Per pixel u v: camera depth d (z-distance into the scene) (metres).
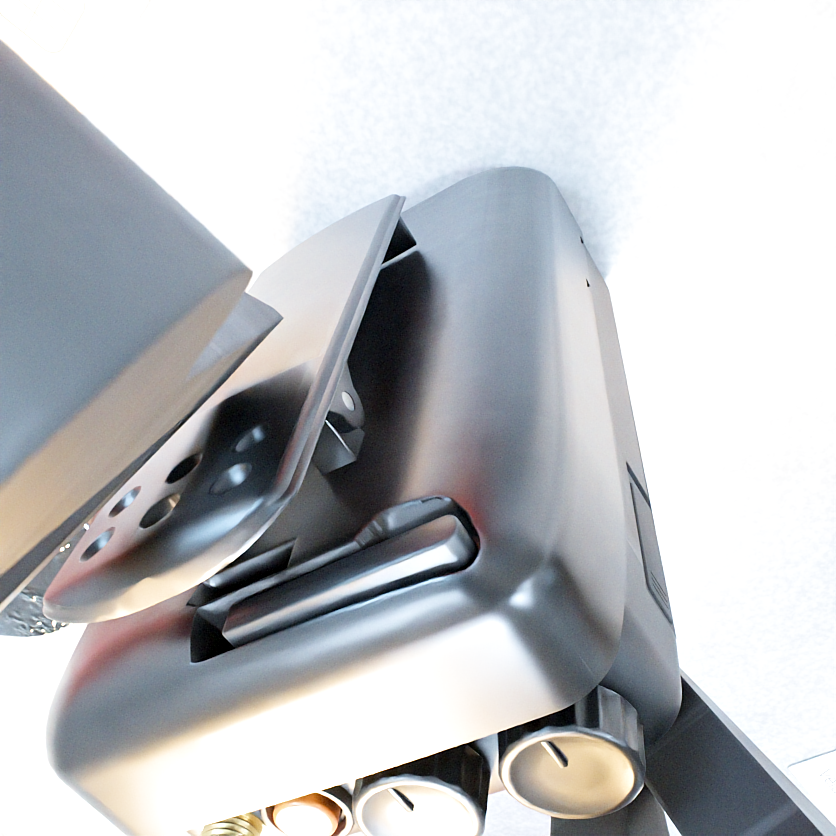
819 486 0.179
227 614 0.076
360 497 0.076
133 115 0.154
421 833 0.082
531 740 0.073
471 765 0.080
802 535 0.186
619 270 0.160
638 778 0.074
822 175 0.147
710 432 0.175
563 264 0.117
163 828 0.084
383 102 0.149
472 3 0.139
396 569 0.067
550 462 0.074
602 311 0.136
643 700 0.077
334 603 0.070
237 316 0.063
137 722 0.077
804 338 0.163
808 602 0.195
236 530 0.065
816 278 0.157
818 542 0.187
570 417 0.082
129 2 0.144
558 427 0.079
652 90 0.143
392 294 0.118
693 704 0.085
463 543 0.066
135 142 0.157
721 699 0.214
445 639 0.067
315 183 0.157
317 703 0.071
